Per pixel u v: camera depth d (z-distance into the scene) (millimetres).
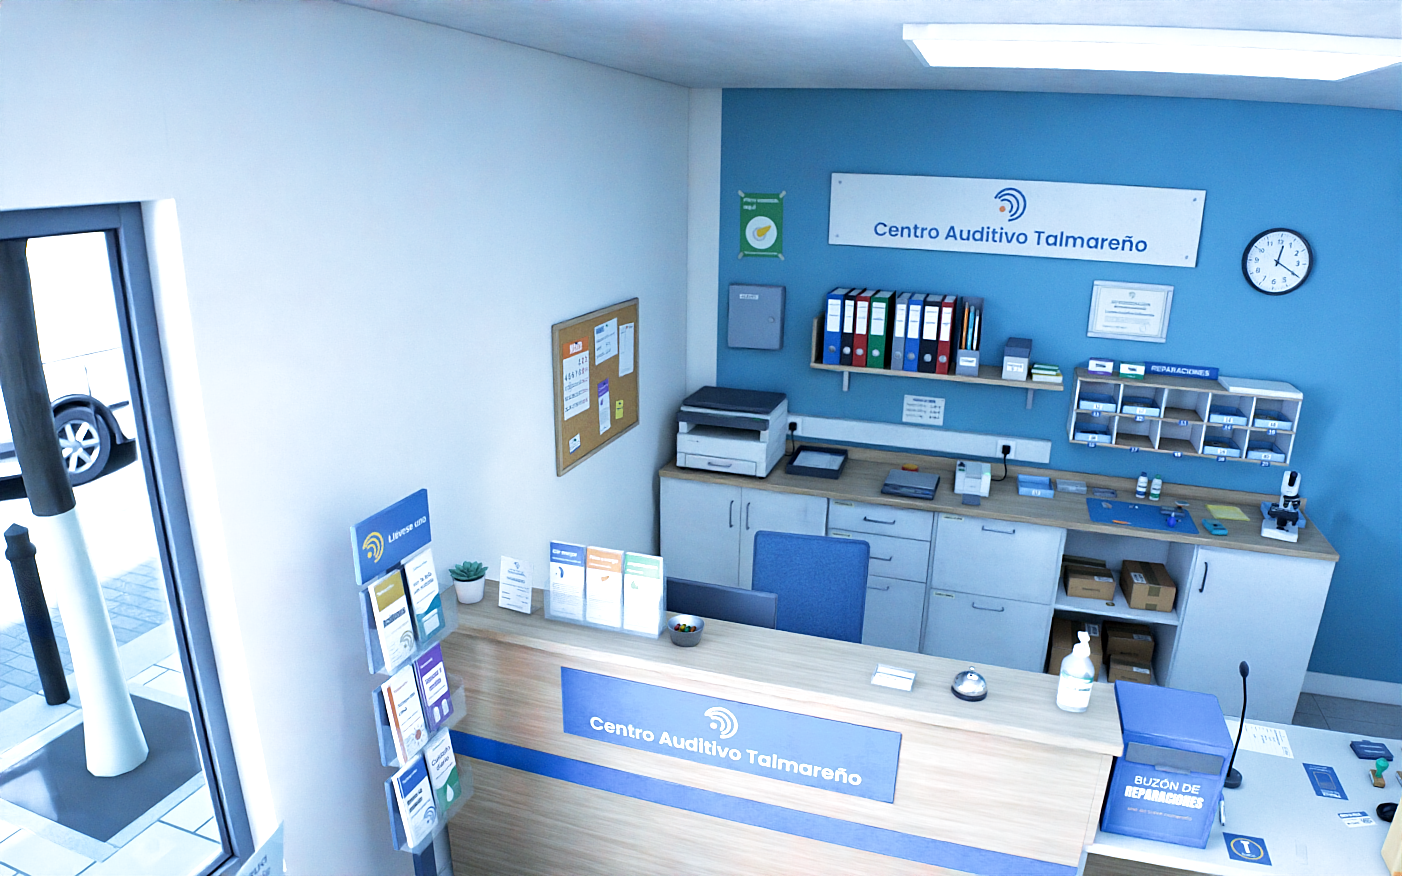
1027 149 3764
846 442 4402
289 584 2037
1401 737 3658
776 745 2249
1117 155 3658
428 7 2040
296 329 1970
